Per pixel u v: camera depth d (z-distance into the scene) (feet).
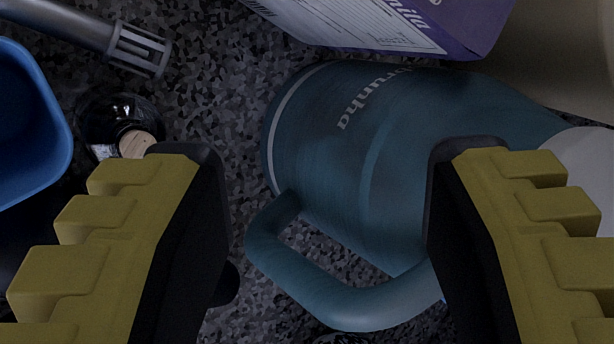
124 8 1.011
